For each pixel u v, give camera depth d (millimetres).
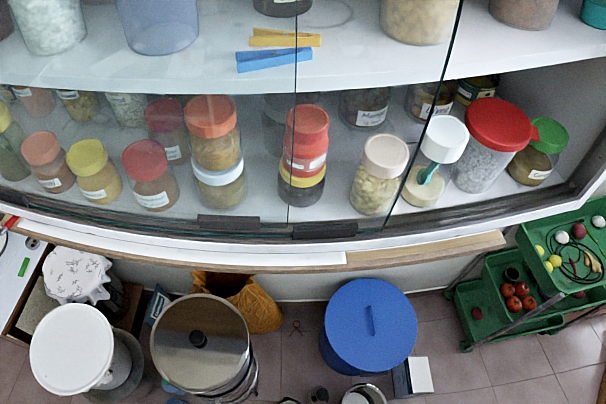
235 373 503
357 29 337
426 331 953
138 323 1140
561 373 625
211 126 334
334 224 330
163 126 448
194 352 552
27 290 876
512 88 454
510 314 702
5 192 399
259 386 890
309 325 1107
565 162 312
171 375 504
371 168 328
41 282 1241
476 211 310
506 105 337
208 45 345
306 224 360
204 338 568
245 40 346
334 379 870
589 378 573
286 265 472
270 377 919
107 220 383
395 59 279
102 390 725
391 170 314
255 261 488
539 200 297
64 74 317
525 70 422
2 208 418
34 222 574
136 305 1135
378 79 270
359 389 788
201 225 368
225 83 290
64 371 599
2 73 329
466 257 914
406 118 503
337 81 276
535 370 670
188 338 585
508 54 249
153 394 878
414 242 325
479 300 949
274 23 372
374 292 904
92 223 379
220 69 303
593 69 284
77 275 921
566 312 590
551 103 356
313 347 1011
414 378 687
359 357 709
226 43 345
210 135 339
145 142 416
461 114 480
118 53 347
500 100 347
